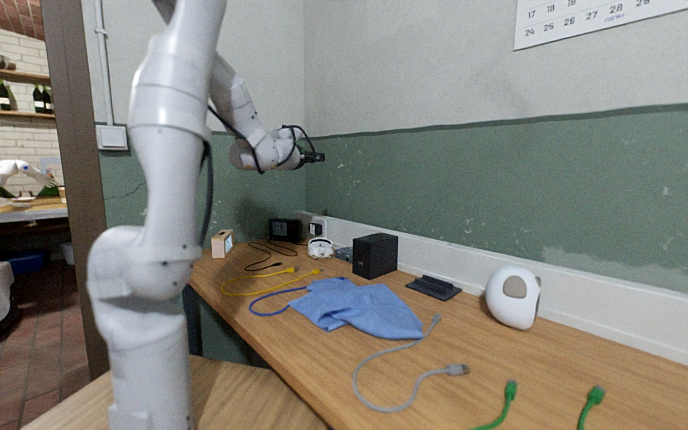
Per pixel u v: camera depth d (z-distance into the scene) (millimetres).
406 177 1010
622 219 624
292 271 905
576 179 674
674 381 464
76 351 1697
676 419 394
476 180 838
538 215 735
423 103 936
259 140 600
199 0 405
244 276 870
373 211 1136
